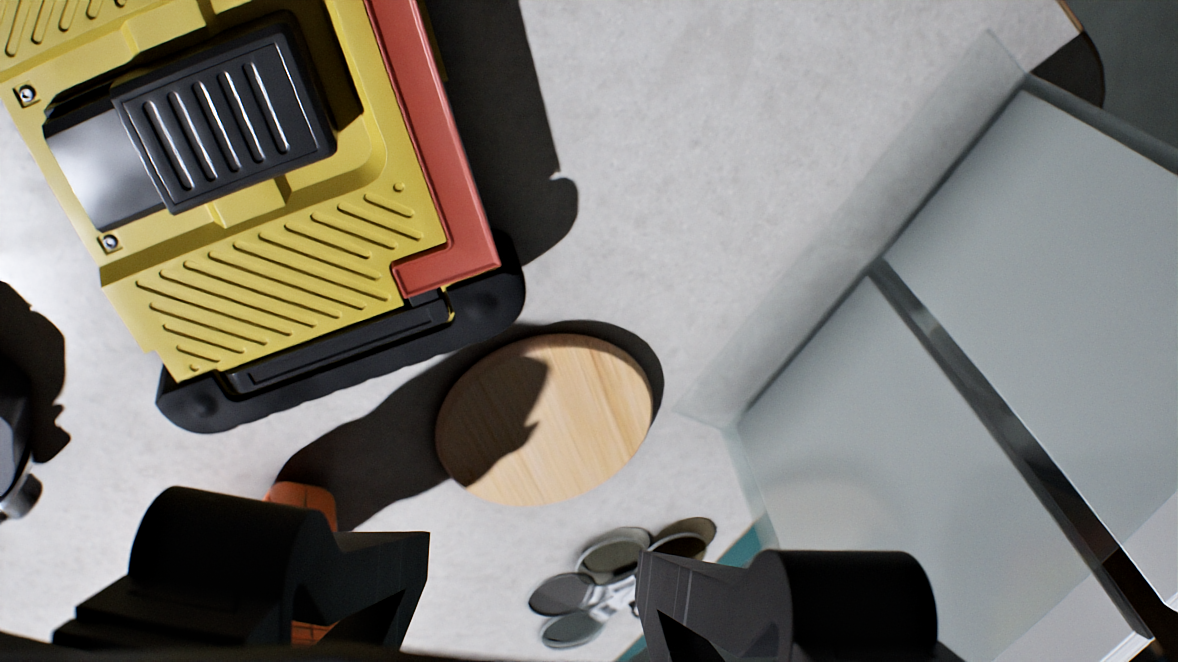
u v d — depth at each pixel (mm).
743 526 473
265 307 257
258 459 326
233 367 265
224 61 199
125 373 279
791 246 358
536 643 476
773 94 310
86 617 67
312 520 91
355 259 258
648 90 291
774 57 300
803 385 374
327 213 245
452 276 273
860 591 95
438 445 344
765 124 316
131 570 79
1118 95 1418
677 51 286
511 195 297
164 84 196
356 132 240
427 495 371
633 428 377
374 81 227
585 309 340
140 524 82
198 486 322
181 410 262
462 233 265
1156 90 1447
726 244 345
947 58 326
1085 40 347
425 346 284
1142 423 224
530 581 436
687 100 299
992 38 328
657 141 305
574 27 268
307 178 242
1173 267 237
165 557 81
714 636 116
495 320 288
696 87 297
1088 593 212
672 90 294
